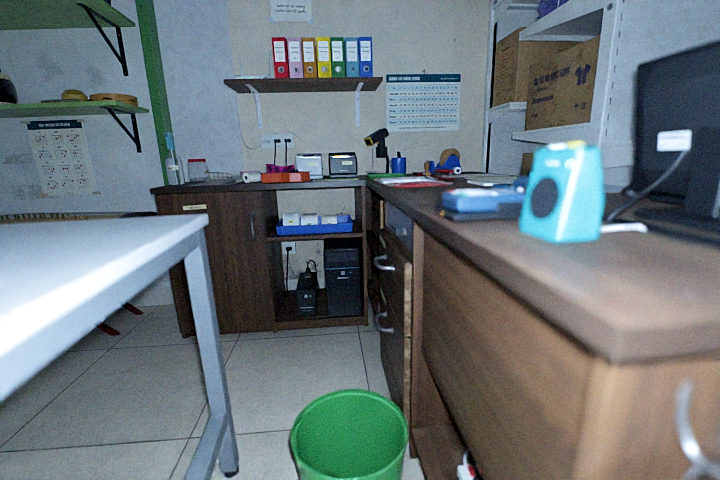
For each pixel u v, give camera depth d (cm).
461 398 59.8
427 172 166.7
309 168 165.1
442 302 67.8
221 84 179.9
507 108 172.5
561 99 136.7
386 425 80.9
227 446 89.8
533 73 154.2
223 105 182.6
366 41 155.6
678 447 26.1
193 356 151.5
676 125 49.6
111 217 163.3
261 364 144.3
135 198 190.4
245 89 168.8
